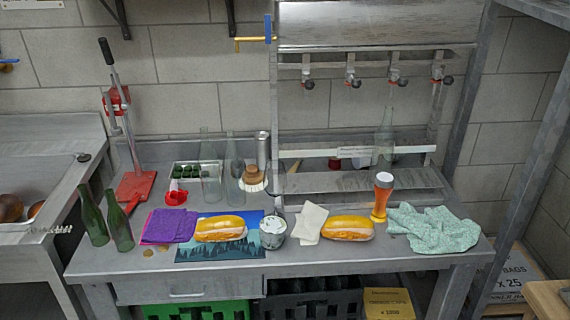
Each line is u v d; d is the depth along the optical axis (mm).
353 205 1383
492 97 1622
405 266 1223
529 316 1126
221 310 1445
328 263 1194
